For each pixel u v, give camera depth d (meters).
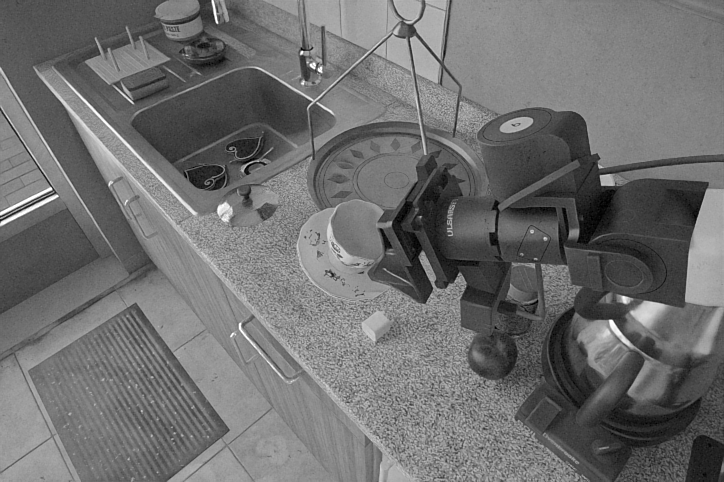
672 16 0.585
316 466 1.356
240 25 1.314
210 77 1.118
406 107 1.023
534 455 0.541
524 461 0.537
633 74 0.662
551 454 0.541
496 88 0.857
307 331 0.656
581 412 0.482
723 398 0.580
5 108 1.344
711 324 0.410
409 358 0.627
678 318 0.422
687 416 0.542
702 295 0.282
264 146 1.197
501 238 0.365
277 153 1.177
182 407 1.473
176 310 1.721
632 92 0.677
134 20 1.322
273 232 0.782
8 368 1.566
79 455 1.370
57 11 1.173
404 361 0.624
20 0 1.103
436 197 0.406
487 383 0.602
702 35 0.571
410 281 0.421
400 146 0.928
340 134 0.931
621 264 0.299
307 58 1.033
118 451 1.381
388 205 0.818
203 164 1.144
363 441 0.711
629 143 0.723
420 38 0.678
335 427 0.817
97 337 1.642
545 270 0.722
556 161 0.306
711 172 0.652
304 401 0.907
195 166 1.126
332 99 1.044
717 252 0.261
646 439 0.523
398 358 0.627
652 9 0.598
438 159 0.900
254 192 0.744
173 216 0.810
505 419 0.570
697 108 0.622
